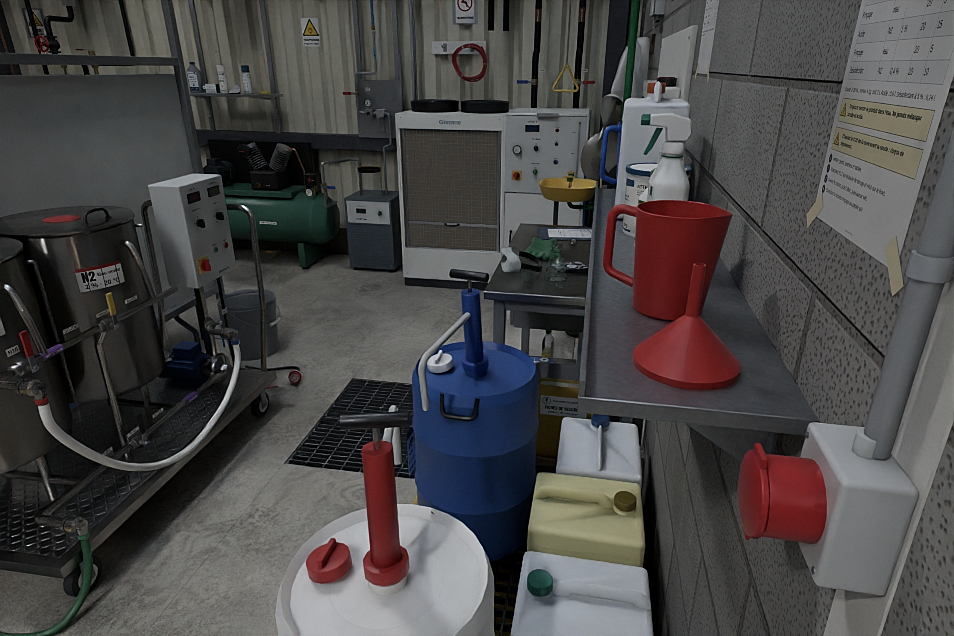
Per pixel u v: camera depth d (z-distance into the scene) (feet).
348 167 17.734
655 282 2.695
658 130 3.230
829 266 2.037
